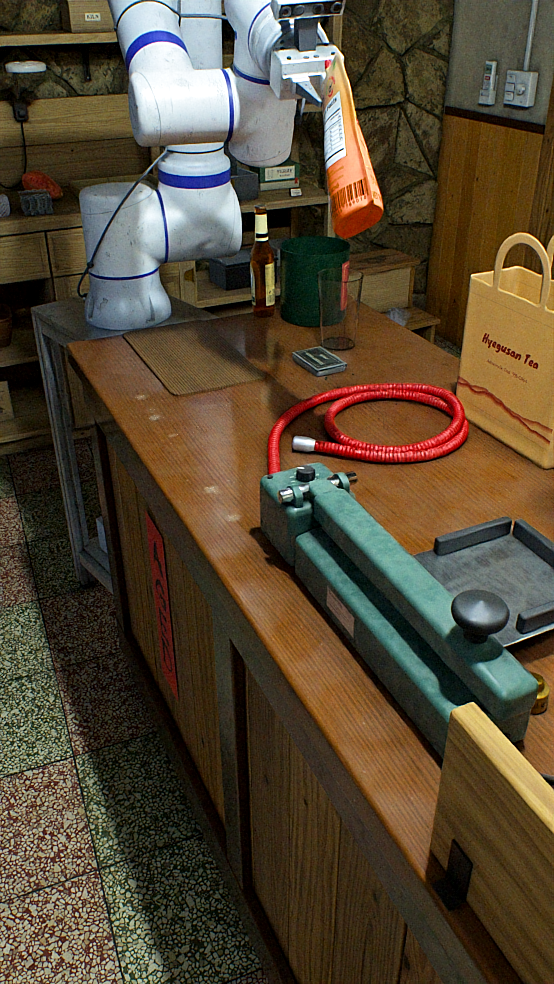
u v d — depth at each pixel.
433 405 1.356
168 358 1.540
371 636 0.821
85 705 1.997
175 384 1.441
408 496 1.131
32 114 2.898
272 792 1.142
